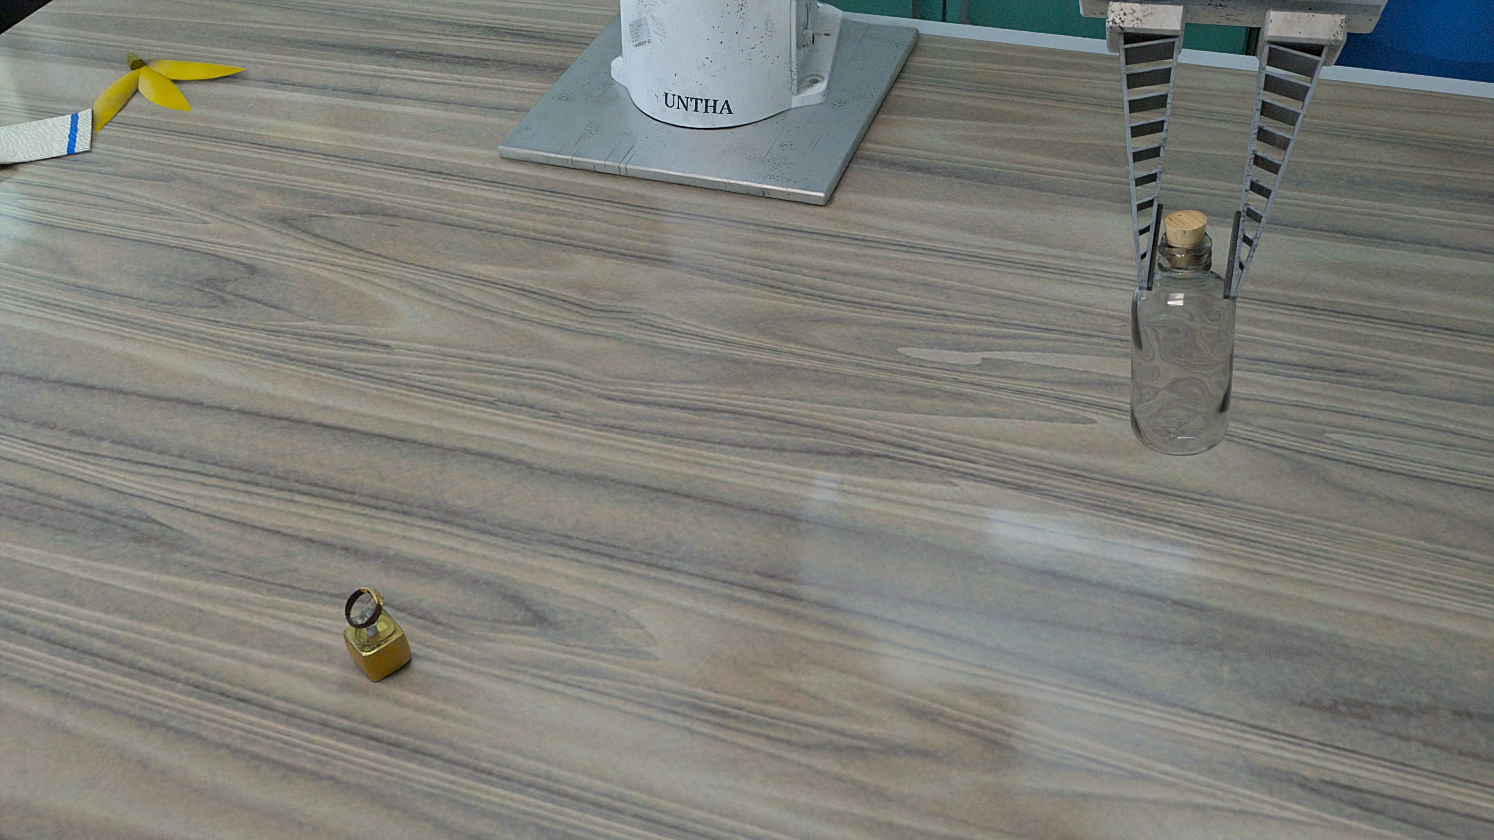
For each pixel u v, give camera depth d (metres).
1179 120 1.103
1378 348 0.887
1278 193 1.021
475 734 0.707
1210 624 0.732
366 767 0.696
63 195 1.115
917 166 1.074
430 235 1.042
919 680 0.716
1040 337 0.914
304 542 0.814
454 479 0.846
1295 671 0.707
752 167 1.066
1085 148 1.080
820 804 0.666
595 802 0.673
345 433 0.883
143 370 0.942
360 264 1.019
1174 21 0.527
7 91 1.253
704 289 0.973
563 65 1.228
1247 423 0.843
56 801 0.691
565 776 0.685
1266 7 0.525
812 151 1.078
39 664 0.756
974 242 0.996
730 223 1.031
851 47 1.199
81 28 1.340
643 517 0.813
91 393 0.927
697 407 0.882
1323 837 0.638
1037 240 0.994
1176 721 0.689
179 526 0.829
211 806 0.684
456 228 1.047
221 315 0.983
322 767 0.697
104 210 1.094
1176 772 0.667
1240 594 0.746
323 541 0.813
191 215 1.082
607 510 0.819
